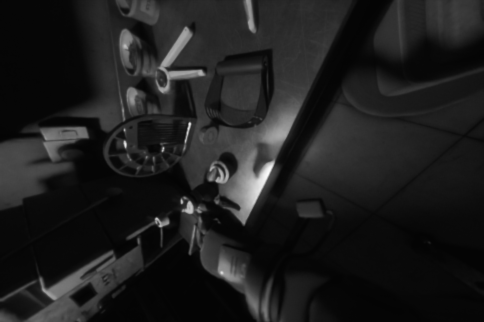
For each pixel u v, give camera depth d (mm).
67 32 337
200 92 360
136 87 491
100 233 325
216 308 1185
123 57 418
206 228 172
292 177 1145
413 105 581
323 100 887
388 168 801
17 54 301
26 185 400
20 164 374
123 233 339
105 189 432
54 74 350
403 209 813
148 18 363
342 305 78
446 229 738
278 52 235
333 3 184
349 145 874
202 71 319
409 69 403
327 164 973
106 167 547
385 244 908
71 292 273
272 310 101
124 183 474
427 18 360
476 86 489
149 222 381
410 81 418
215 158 396
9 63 298
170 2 336
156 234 487
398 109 613
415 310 79
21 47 300
